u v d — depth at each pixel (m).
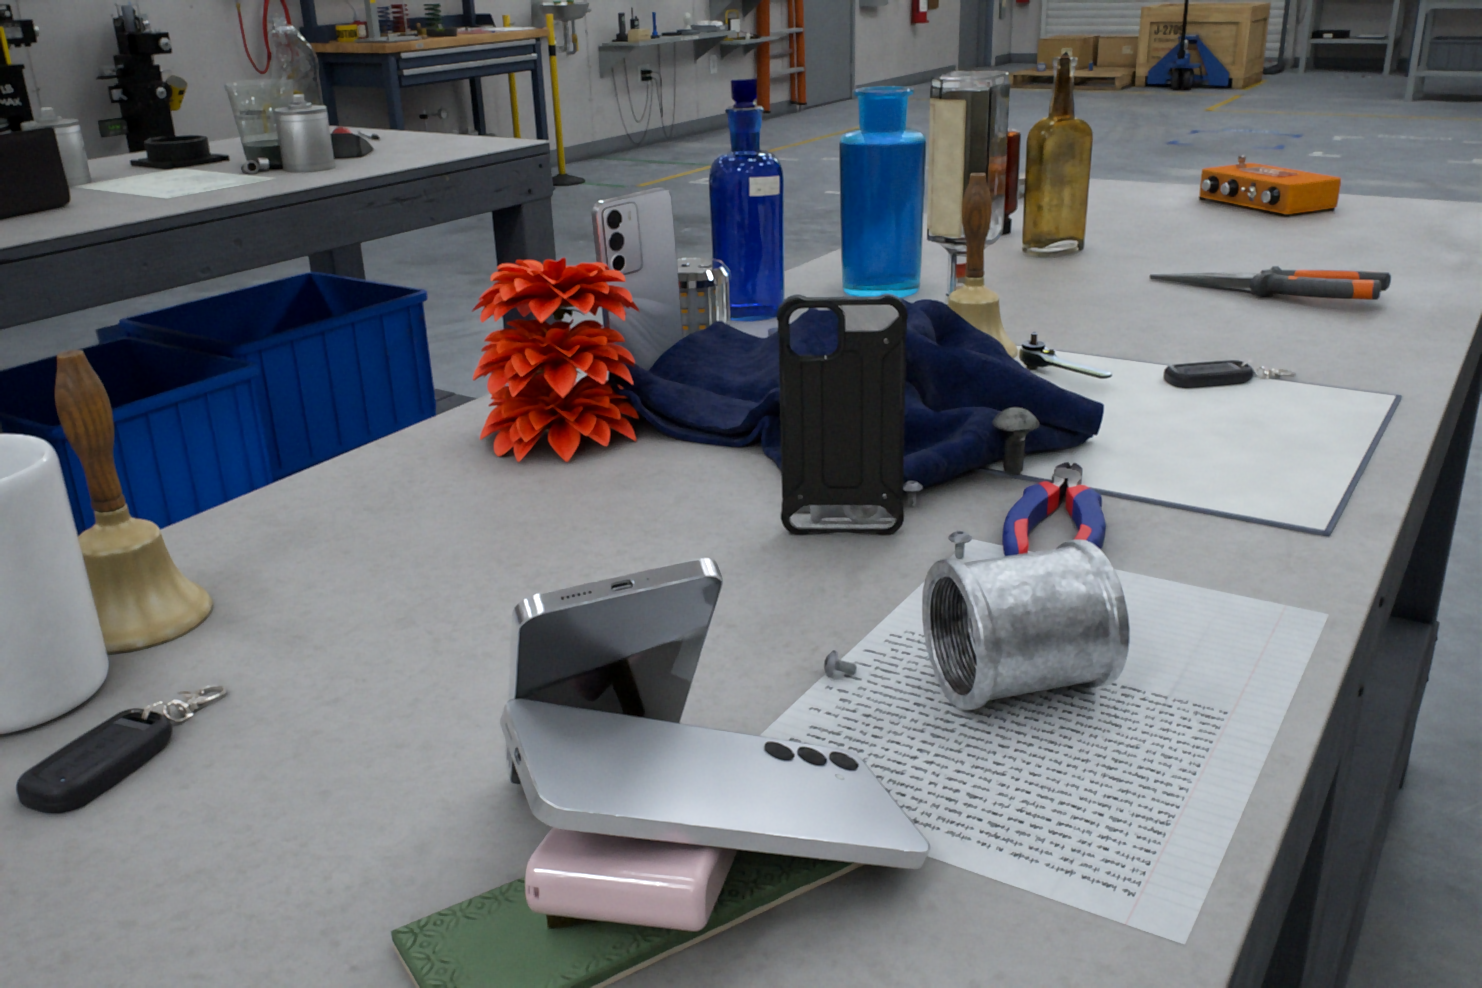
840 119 10.019
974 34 13.719
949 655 0.656
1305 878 0.852
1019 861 0.531
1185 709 0.631
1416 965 1.672
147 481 2.200
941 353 0.931
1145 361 1.145
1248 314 1.284
